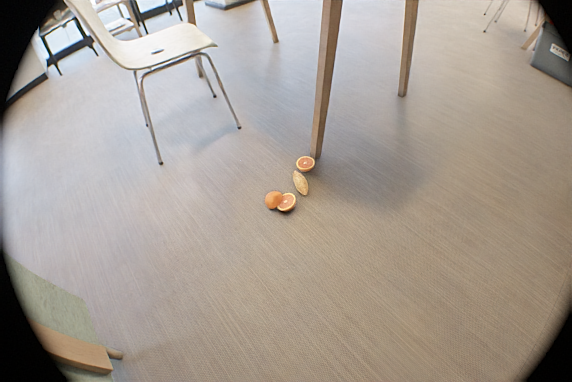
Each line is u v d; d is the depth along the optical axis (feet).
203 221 3.357
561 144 3.679
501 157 3.613
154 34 3.873
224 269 2.925
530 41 5.552
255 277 2.839
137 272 2.968
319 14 7.836
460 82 4.908
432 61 5.491
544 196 3.125
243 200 3.518
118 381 2.220
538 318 2.239
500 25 6.806
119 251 3.164
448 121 4.192
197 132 4.542
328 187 3.536
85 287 2.873
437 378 2.083
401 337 2.340
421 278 2.672
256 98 5.056
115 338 2.494
